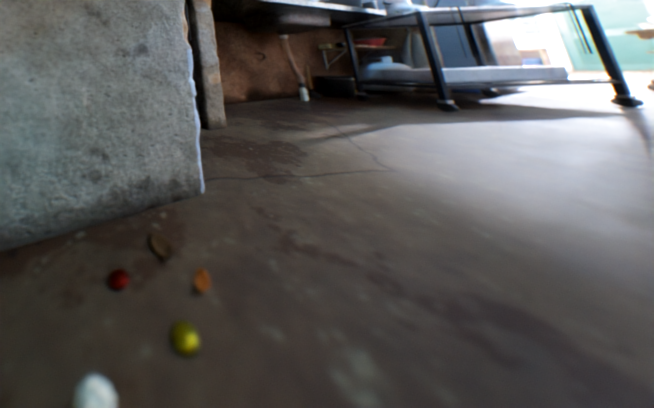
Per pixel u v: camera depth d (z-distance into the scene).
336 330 0.218
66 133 0.394
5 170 0.351
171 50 0.500
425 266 0.284
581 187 0.446
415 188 0.461
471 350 0.200
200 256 0.310
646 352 0.195
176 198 0.444
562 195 0.422
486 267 0.280
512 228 0.343
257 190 0.473
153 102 0.462
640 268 0.272
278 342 0.210
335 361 0.196
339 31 2.327
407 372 0.187
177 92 0.486
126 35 0.468
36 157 0.369
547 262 0.284
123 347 0.210
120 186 0.409
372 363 0.193
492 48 1.715
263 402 0.173
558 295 0.244
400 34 2.058
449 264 0.286
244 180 0.517
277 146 0.733
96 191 0.393
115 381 0.187
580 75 3.252
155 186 0.432
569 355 0.194
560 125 0.862
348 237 0.336
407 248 0.312
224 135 0.874
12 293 0.266
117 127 0.426
